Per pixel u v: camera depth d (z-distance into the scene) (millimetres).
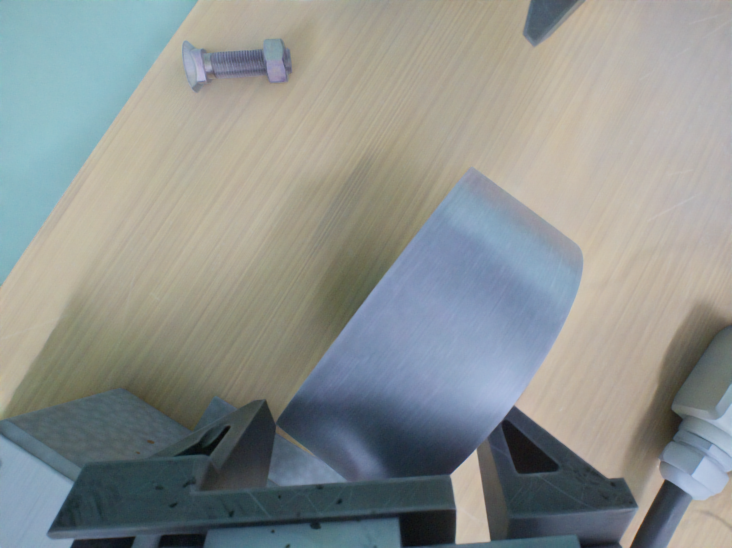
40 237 241
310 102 252
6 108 210
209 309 238
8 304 237
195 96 251
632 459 234
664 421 236
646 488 232
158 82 252
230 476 110
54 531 87
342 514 85
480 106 254
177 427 223
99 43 238
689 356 240
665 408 237
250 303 239
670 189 250
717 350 230
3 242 251
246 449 123
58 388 232
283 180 247
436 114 253
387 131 251
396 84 254
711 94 257
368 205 246
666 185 251
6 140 219
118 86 267
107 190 244
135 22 252
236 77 253
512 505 106
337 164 248
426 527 88
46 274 239
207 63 233
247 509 88
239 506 88
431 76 255
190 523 86
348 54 256
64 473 149
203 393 234
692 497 208
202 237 242
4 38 192
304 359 236
